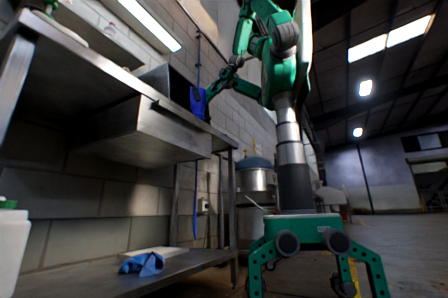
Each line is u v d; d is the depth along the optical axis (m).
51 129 0.980
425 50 10.149
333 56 9.868
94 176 1.116
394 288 1.092
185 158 1.113
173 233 1.455
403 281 1.192
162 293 1.130
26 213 0.633
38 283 0.711
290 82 1.026
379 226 5.141
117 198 1.207
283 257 1.940
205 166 2.078
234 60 1.161
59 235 0.936
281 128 1.048
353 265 1.575
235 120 2.962
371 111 15.901
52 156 0.964
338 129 18.508
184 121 0.951
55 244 0.918
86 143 0.858
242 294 1.079
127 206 1.254
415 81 12.607
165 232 1.480
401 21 8.368
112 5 1.360
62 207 0.964
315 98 13.104
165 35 1.590
